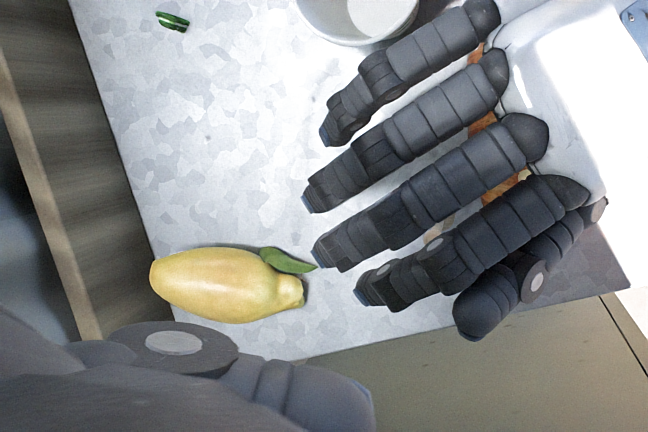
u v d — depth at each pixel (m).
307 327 0.516
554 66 0.266
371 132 0.283
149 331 0.098
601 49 0.272
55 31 0.487
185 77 0.502
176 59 0.501
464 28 0.278
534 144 0.268
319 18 0.386
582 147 0.268
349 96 0.304
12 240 0.432
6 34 0.434
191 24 0.493
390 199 0.282
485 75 0.272
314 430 0.086
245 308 0.466
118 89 0.518
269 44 0.481
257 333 0.528
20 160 0.436
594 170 0.269
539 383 0.595
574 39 0.270
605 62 0.272
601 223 0.446
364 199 0.485
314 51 0.473
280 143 0.493
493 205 0.286
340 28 0.412
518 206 0.278
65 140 0.464
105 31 0.511
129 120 0.520
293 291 0.485
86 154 0.484
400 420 0.608
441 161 0.281
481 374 0.655
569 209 0.282
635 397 0.518
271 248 0.492
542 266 0.299
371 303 0.336
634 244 0.444
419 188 0.279
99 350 0.086
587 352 0.628
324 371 0.096
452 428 0.561
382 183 0.479
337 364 0.823
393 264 0.317
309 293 0.510
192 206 0.521
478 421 0.559
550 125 0.266
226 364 0.091
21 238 0.441
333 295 0.505
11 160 0.456
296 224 0.502
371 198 0.483
